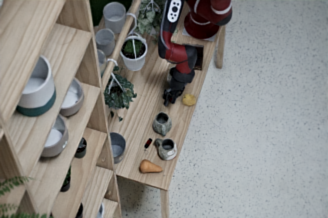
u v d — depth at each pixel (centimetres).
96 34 404.1
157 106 400.4
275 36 513.2
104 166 347.5
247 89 492.4
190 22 421.3
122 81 354.2
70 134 278.3
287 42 510.6
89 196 341.3
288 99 488.2
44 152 264.0
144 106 400.5
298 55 505.3
